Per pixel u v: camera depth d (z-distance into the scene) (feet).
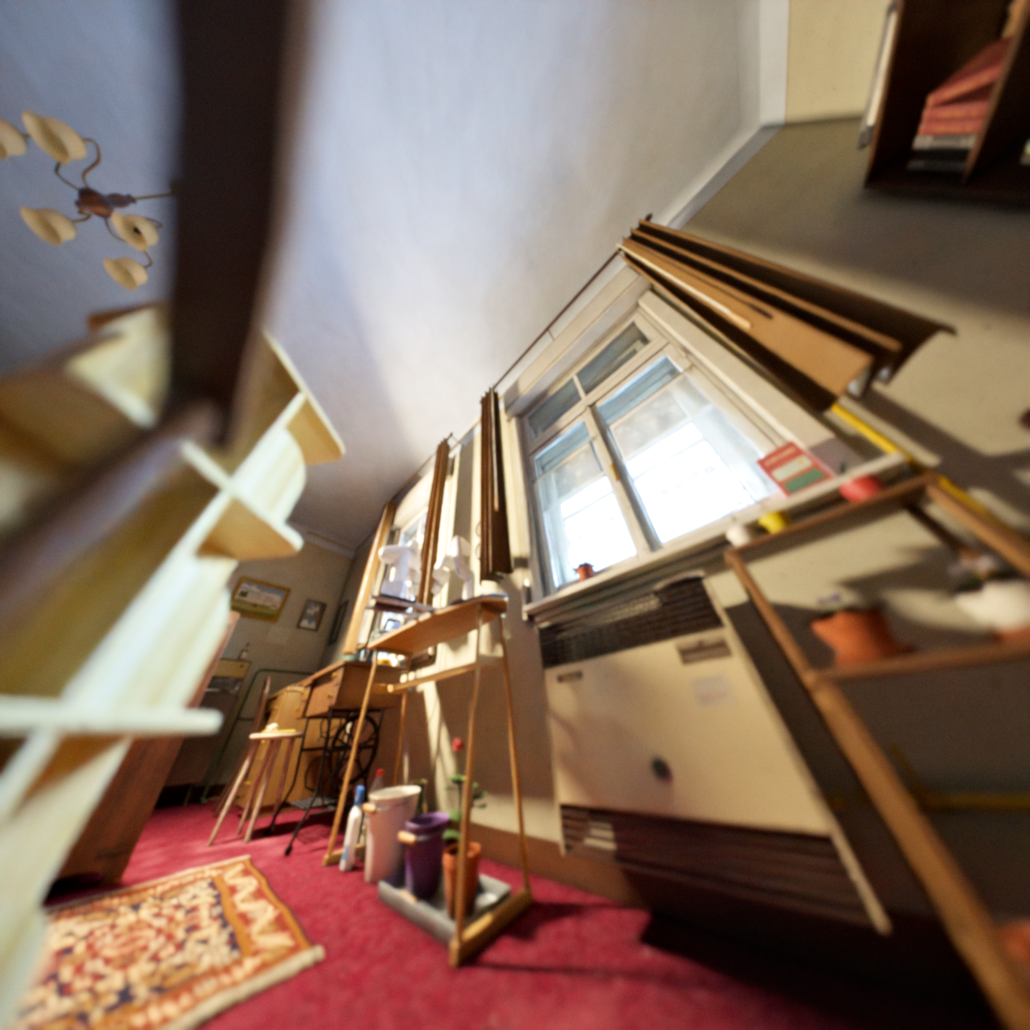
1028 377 1.978
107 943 2.226
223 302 0.542
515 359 8.555
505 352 8.377
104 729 0.983
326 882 3.147
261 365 0.687
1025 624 1.181
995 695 1.635
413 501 10.669
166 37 0.330
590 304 6.590
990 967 1.011
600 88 4.912
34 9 3.973
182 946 2.172
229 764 9.154
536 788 3.425
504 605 3.862
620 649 2.681
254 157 0.409
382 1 4.185
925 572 1.994
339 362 8.312
